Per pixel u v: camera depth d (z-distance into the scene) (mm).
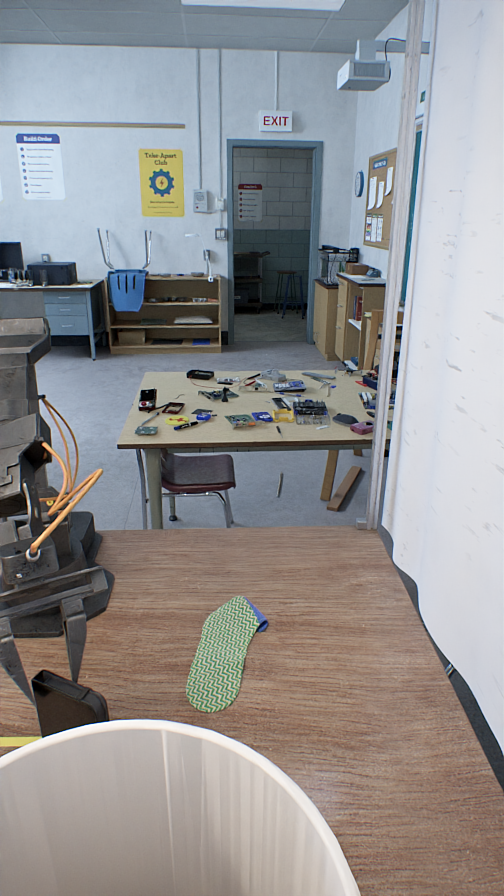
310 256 6454
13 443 640
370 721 712
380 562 1044
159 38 5285
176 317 6374
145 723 334
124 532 1133
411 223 4331
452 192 795
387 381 1042
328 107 5859
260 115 5790
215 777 334
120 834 363
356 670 794
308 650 830
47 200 5969
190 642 844
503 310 654
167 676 780
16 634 844
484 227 684
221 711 726
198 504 3015
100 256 6209
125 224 6113
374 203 5282
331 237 6324
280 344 6715
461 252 738
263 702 740
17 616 591
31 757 316
